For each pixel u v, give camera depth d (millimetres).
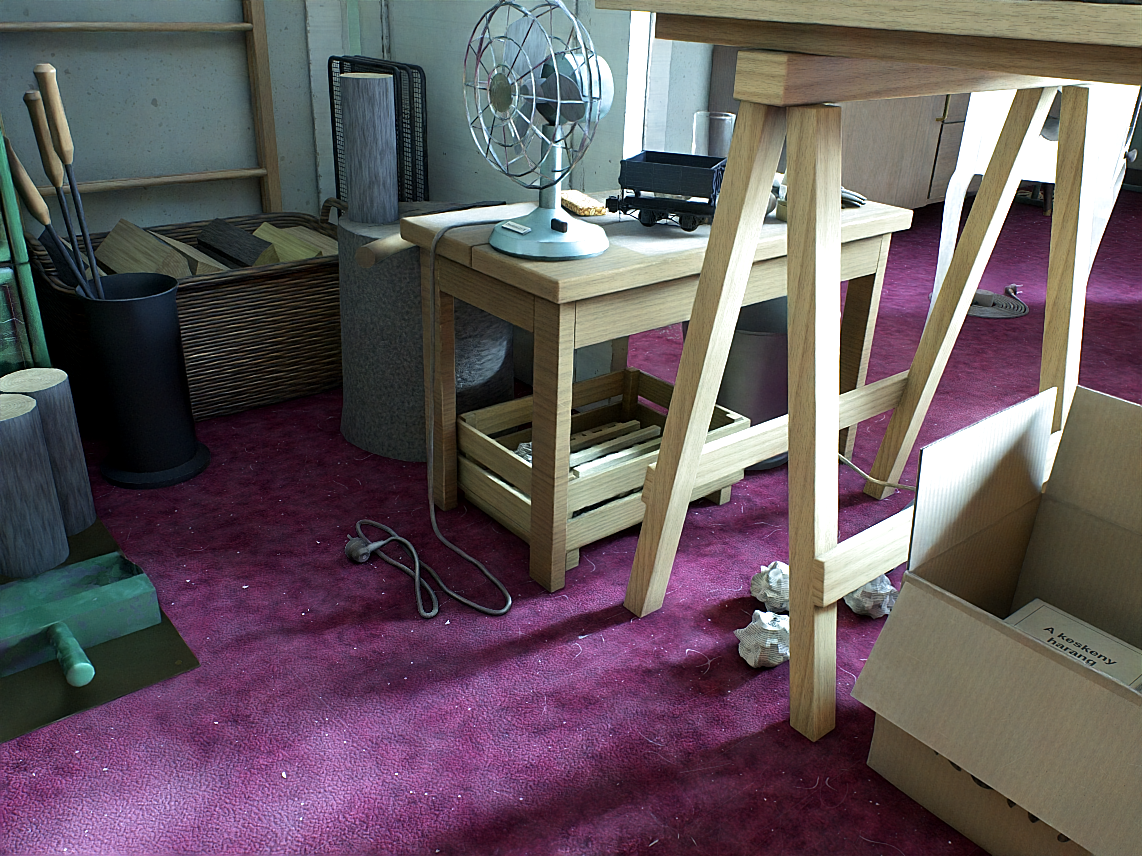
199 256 1789
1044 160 1859
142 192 1981
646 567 1226
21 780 978
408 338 1567
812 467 971
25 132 1812
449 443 1453
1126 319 2524
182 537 1403
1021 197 3868
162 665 1143
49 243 1710
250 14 1934
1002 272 2908
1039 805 814
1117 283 2841
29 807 947
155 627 1208
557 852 921
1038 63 696
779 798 992
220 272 1658
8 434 1218
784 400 1600
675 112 2846
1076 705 813
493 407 1511
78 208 1350
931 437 1811
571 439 1626
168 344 1484
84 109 1861
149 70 1909
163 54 1915
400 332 1565
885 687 924
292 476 1583
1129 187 4205
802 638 1040
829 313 935
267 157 2051
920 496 911
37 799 957
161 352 1475
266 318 1753
